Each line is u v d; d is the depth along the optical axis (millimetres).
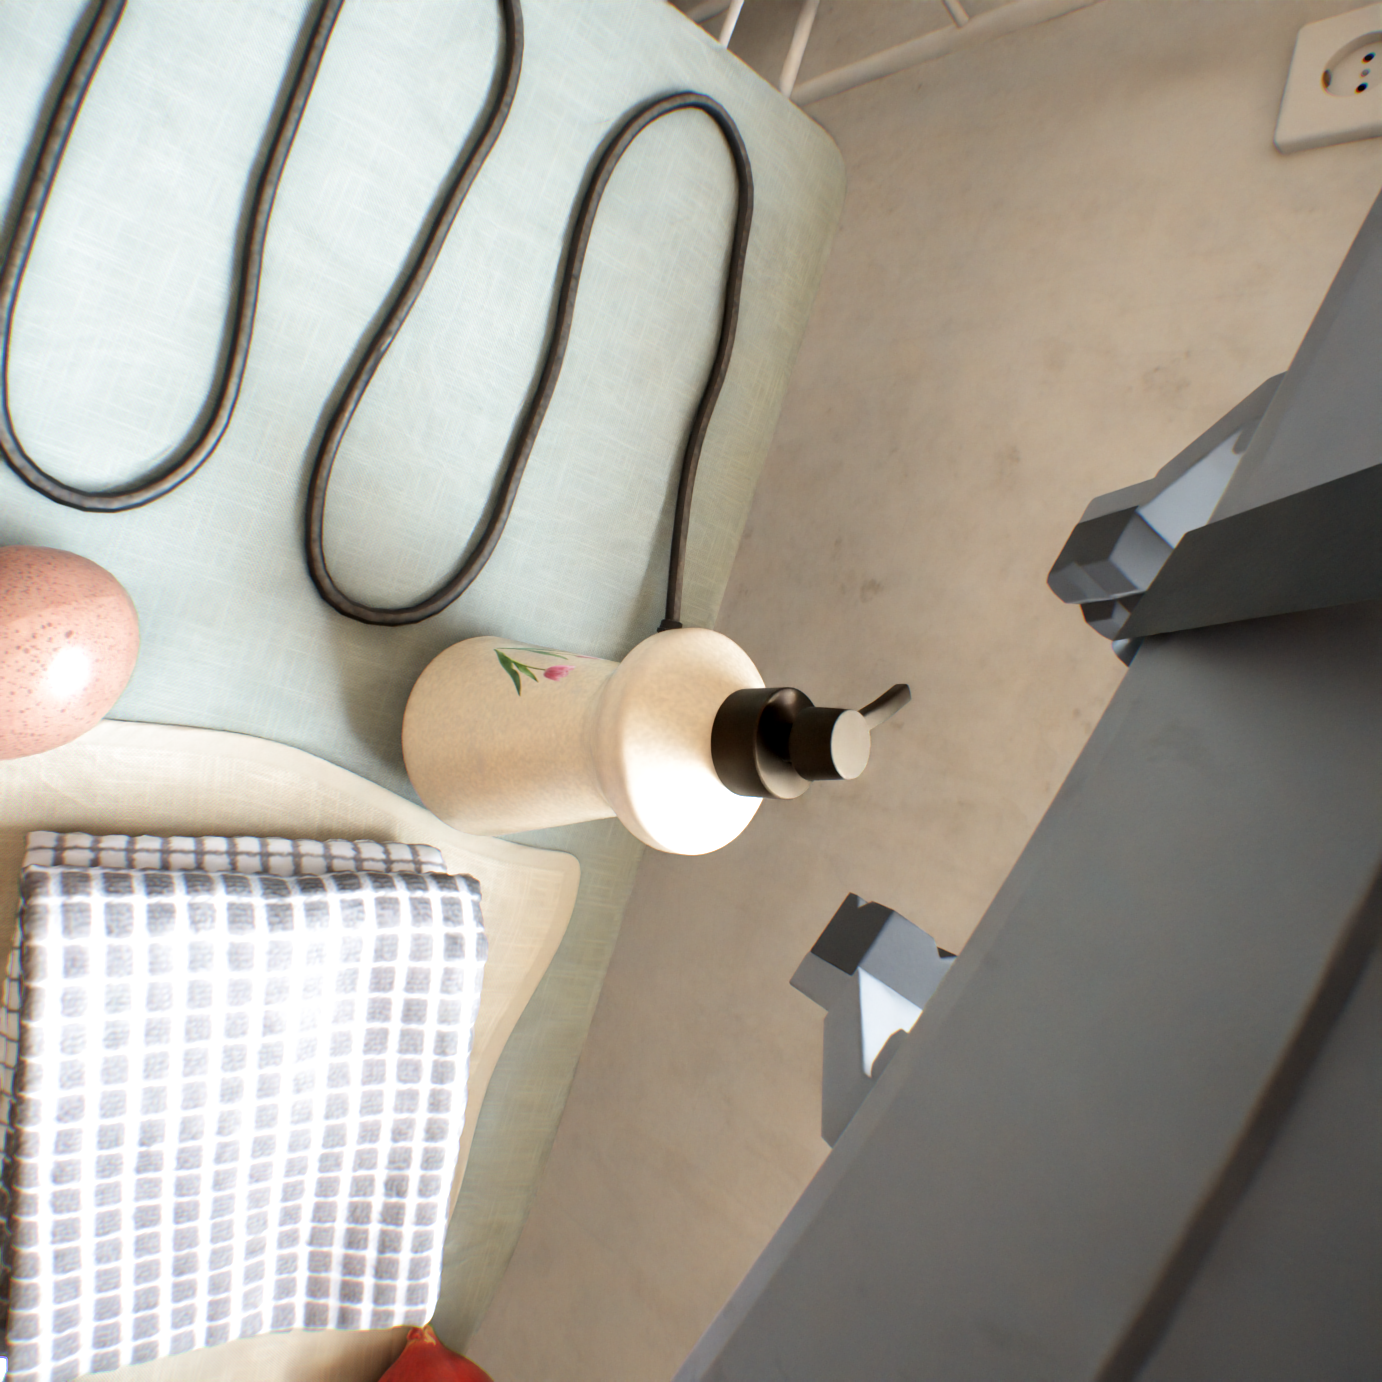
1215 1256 50
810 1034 577
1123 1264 52
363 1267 321
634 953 711
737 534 460
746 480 456
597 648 423
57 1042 250
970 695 562
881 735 602
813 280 461
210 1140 282
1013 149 649
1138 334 539
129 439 300
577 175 379
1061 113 624
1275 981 56
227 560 326
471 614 385
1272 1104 52
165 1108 271
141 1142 269
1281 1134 52
